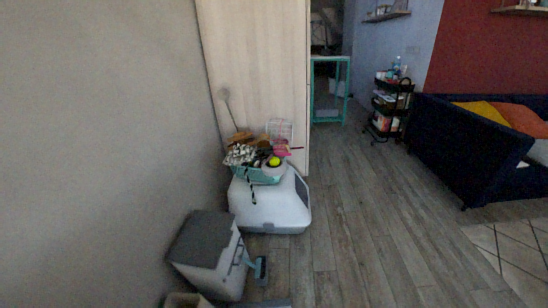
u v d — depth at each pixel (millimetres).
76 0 296
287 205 850
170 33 602
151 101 522
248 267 816
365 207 1153
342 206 1179
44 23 251
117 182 393
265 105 991
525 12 1081
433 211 1060
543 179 811
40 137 250
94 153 341
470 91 1503
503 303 598
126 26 417
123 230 395
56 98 273
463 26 1242
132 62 444
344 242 936
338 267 813
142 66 481
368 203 1183
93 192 333
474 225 929
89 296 299
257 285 731
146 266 450
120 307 358
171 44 612
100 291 321
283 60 876
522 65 1360
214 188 969
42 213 246
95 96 345
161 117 570
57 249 260
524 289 624
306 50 876
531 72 1386
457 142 1031
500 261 735
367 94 2871
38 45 245
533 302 582
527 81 1429
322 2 4799
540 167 810
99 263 327
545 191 893
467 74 1427
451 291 662
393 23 1905
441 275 725
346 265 819
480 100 1265
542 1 1022
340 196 1266
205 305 503
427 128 1322
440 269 748
